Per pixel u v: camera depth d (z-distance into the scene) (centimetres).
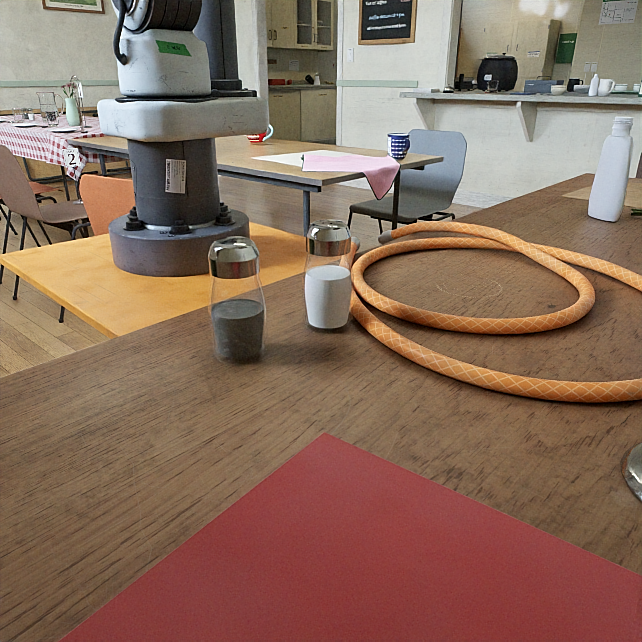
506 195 448.5
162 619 16.6
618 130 72.5
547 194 93.6
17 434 31.1
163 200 61.9
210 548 19.1
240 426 31.8
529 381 34.1
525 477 27.7
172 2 55.6
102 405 33.8
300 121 812.0
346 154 229.2
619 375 37.1
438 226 66.9
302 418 32.5
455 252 63.0
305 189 186.9
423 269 57.5
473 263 59.3
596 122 388.0
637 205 85.1
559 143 408.9
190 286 59.3
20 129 321.6
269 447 30.0
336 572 18.2
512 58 454.6
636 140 374.9
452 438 30.7
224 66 67.6
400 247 61.7
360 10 484.9
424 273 56.3
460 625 16.5
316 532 19.8
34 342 230.2
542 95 375.4
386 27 474.0
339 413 33.0
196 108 58.5
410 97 440.8
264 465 28.6
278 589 17.6
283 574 18.1
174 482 27.4
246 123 63.5
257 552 19.0
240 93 68.1
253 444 30.2
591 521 25.0
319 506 21.0
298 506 21.0
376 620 16.6
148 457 29.2
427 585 17.7
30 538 24.1
